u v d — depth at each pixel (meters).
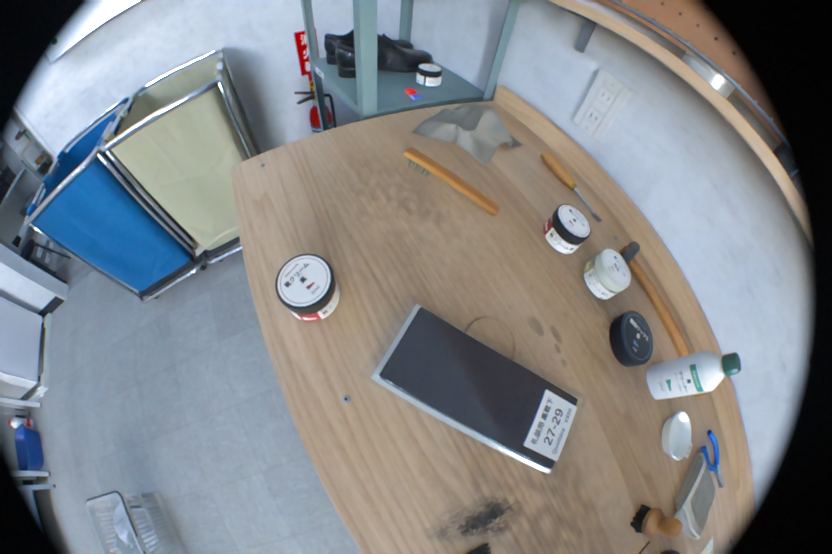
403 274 0.300
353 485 0.209
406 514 0.198
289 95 1.115
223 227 0.992
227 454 0.856
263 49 0.822
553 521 0.189
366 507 0.200
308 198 0.342
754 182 0.116
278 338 0.263
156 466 0.771
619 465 0.209
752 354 0.164
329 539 0.749
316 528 0.765
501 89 0.461
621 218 0.357
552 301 0.295
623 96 0.254
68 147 0.504
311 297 0.237
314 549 0.723
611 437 0.225
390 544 0.184
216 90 0.538
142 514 0.555
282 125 1.257
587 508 0.191
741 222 0.156
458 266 0.307
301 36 0.833
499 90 0.468
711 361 0.155
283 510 0.785
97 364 0.916
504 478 0.213
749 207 0.136
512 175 0.384
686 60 0.105
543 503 0.199
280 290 0.238
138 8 0.323
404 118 0.437
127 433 0.805
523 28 0.335
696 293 0.267
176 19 0.473
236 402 0.952
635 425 0.228
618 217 0.362
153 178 0.610
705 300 0.251
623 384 0.251
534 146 0.431
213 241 1.004
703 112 0.149
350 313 0.279
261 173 0.365
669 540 0.144
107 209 0.557
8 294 0.564
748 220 0.144
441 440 0.230
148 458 0.778
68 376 0.842
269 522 0.754
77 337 0.956
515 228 0.337
